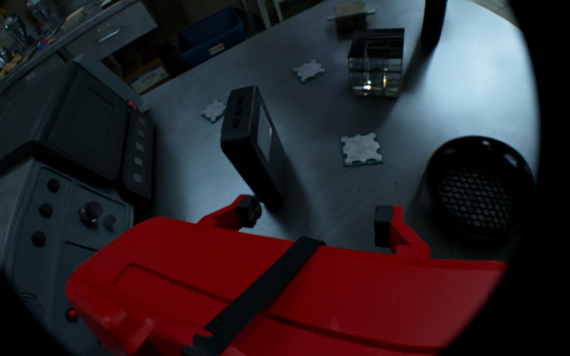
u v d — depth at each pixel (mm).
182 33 1989
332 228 234
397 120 281
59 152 234
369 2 451
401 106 290
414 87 300
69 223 224
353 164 265
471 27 328
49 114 243
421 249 100
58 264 191
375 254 97
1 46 1676
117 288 109
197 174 332
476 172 203
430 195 199
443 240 194
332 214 242
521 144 211
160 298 102
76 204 241
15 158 221
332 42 410
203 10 2093
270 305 87
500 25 310
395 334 65
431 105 276
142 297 104
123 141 332
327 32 433
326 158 282
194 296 100
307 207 255
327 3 497
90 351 171
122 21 1354
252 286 87
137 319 85
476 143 213
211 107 404
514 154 190
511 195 190
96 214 241
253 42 495
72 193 241
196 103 432
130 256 130
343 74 356
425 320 66
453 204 197
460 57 303
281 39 467
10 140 232
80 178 259
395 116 285
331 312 78
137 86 1788
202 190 313
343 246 221
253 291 84
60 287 184
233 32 1722
